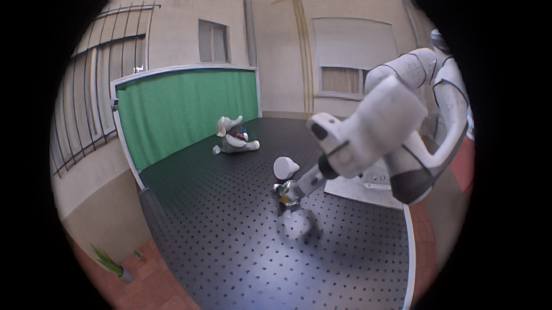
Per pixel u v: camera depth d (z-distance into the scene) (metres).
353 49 1.062
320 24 1.104
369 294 0.089
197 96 0.917
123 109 0.465
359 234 0.234
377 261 0.148
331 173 0.215
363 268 0.152
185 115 0.877
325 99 1.579
